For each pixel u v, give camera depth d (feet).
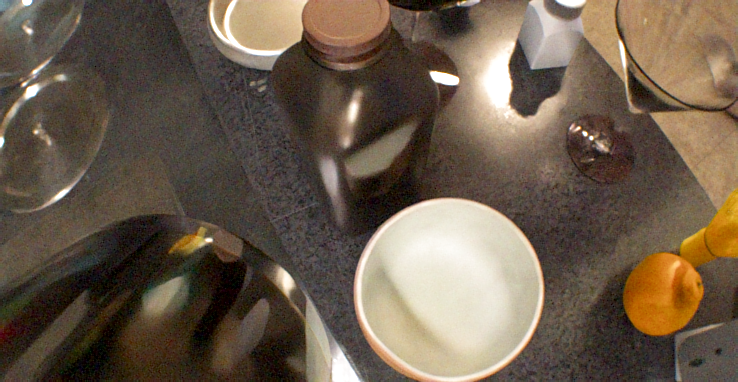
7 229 1.933
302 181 1.423
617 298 1.250
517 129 1.460
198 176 1.987
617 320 1.226
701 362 0.635
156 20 2.343
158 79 2.190
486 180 1.402
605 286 1.266
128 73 2.219
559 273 1.289
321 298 1.295
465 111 1.489
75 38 2.351
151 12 2.370
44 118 2.167
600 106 1.483
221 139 2.047
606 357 1.190
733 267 1.250
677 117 5.235
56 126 2.142
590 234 1.325
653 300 1.064
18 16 2.509
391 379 1.207
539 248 1.319
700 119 5.217
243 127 1.500
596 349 1.201
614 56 5.590
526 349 1.217
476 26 1.616
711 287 1.234
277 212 1.391
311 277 1.318
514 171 1.409
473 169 1.416
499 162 1.421
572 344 1.212
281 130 1.489
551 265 1.299
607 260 1.293
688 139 5.116
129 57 2.259
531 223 1.347
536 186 1.388
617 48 5.639
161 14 2.357
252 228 1.894
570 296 1.263
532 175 1.402
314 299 1.297
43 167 2.058
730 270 1.248
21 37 2.424
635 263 1.284
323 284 1.309
